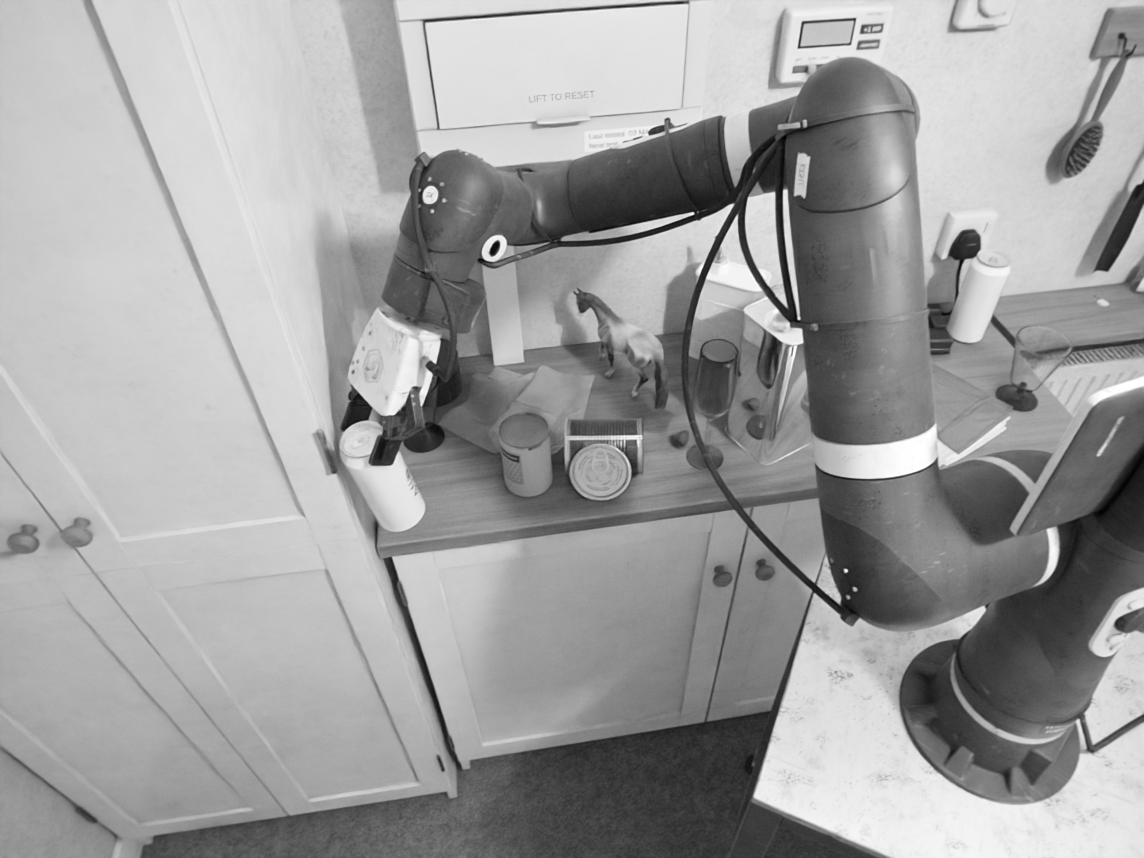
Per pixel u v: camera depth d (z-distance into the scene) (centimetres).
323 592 110.0
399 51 103.8
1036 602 76.1
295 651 119.3
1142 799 86.5
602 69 99.4
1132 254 149.1
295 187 89.1
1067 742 90.6
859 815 86.5
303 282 87.6
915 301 62.2
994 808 86.5
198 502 93.7
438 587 122.1
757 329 107.6
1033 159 130.7
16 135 61.6
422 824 167.4
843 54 110.3
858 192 60.0
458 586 124.1
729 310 129.0
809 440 122.3
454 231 79.0
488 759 177.5
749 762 169.7
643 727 170.0
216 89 64.4
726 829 165.3
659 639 145.7
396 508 97.5
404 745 145.4
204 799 150.9
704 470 119.8
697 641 146.8
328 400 93.2
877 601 69.5
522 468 111.9
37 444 82.8
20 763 131.2
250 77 75.3
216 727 130.7
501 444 111.2
